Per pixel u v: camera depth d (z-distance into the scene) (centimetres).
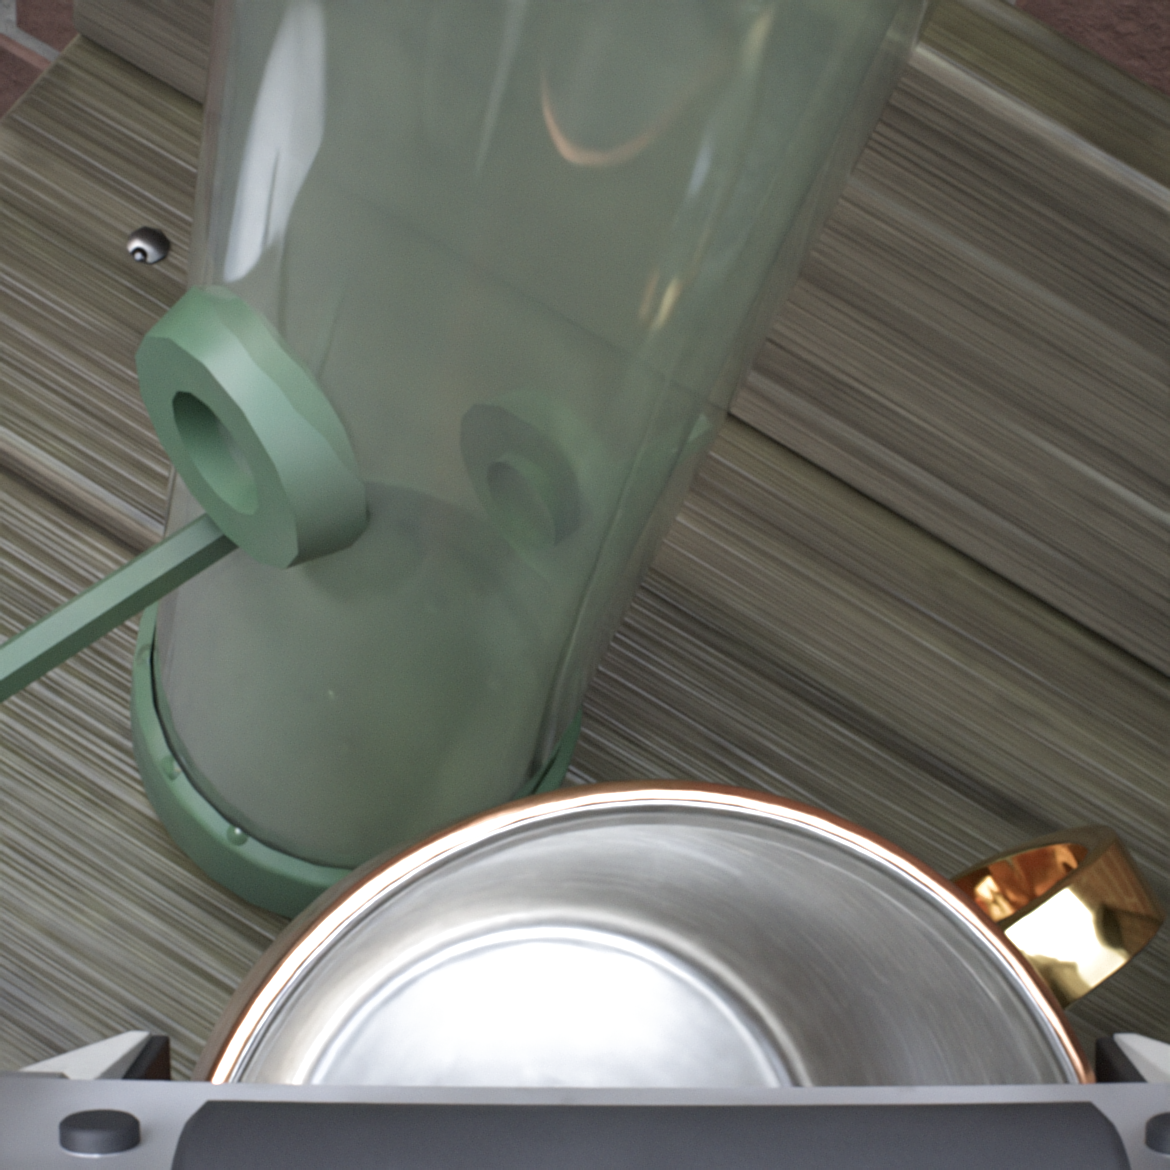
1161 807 41.9
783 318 40.2
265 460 24.8
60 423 40.9
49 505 40.2
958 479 41.2
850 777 40.9
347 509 25.4
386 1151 13.8
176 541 27.5
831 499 43.3
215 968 37.2
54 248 42.3
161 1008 36.8
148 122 43.9
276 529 25.7
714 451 43.2
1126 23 42.0
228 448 26.7
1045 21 42.9
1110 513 39.8
